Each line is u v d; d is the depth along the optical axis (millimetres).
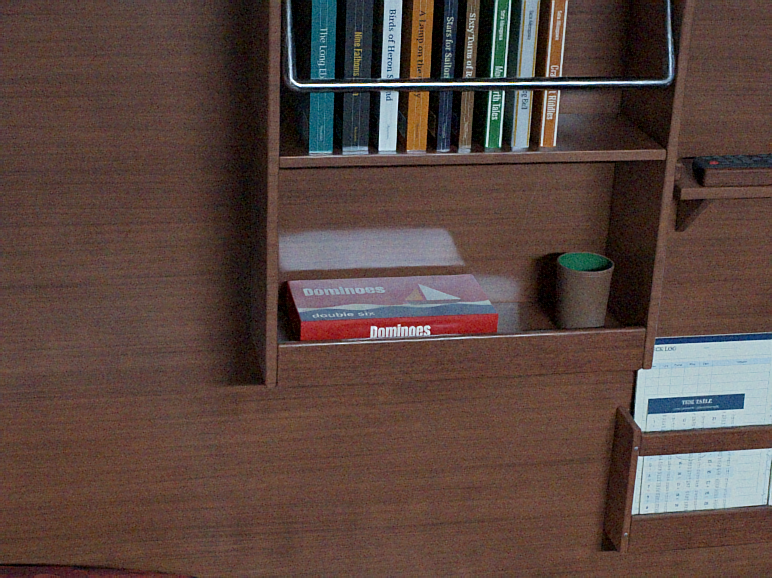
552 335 1803
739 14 1875
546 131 1722
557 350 1812
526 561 2137
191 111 1783
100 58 1737
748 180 1827
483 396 2016
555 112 1715
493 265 1943
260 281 1765
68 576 1818
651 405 2052
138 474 1958
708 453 2093
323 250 1887
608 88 1682
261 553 2043
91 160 1782
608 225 1954
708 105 1915
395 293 1848
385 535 2072
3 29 1702
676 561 2191
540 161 1715
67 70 1735
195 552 2021
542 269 1959
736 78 1908
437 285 1880
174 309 1878
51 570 1842
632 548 2076
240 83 1782
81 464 1936
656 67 1764
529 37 1673
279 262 1881
